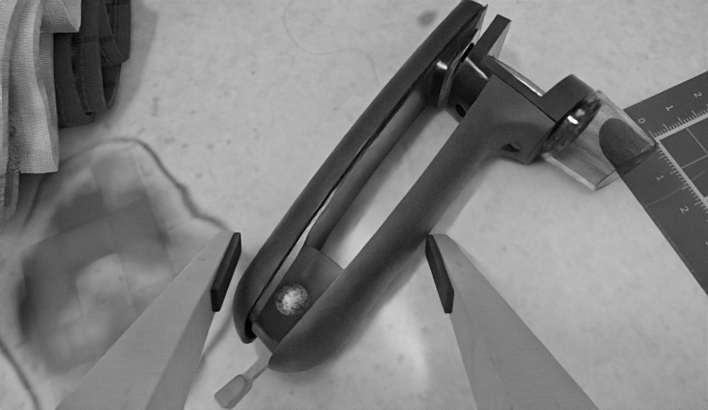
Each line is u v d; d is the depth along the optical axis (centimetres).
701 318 16.2
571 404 8.9
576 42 20.2
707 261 16.6
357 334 16.1
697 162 17.9
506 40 20.3
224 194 18.0
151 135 19.0
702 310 16.3
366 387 15.5
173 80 19.9
